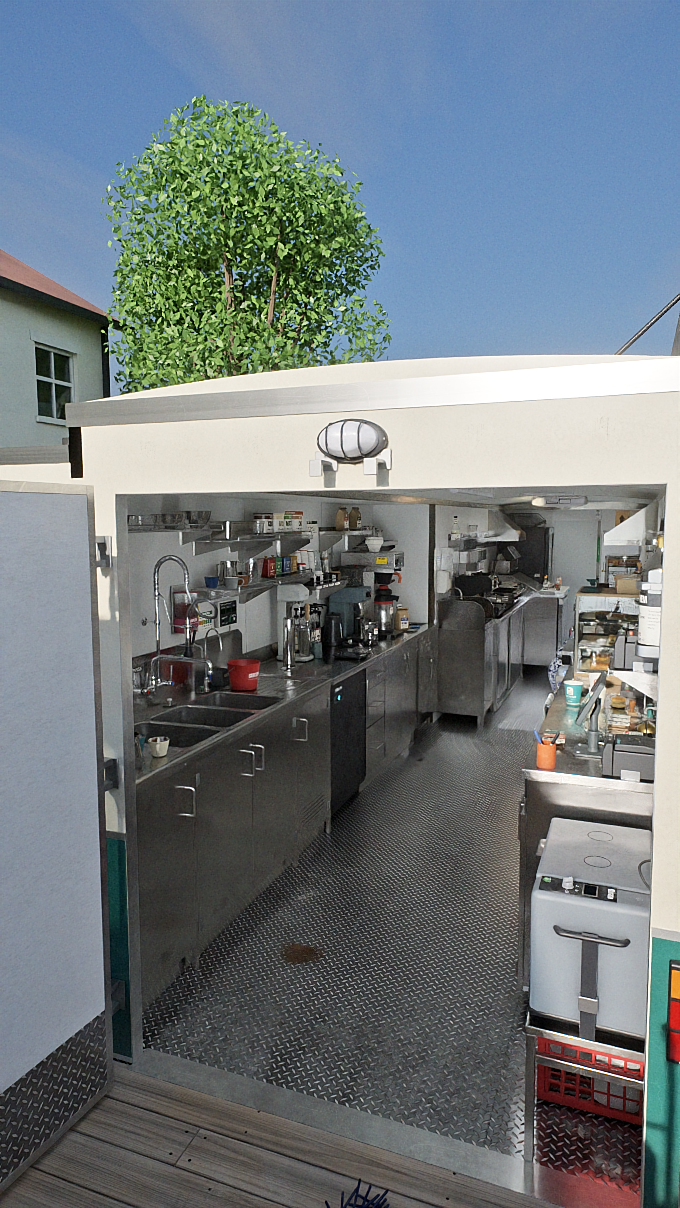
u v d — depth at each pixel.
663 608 1.837
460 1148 2.230
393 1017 2.810
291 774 3.913
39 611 2.086
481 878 3.889
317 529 5.679
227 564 4.200
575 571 10.046
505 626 7.780
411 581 6.785
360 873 3.946
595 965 2.061
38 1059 2.159
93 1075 2.358
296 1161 2.190
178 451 2.284
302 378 2.116
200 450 2.256
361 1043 2.673
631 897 2.096
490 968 3.113
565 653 5.332
